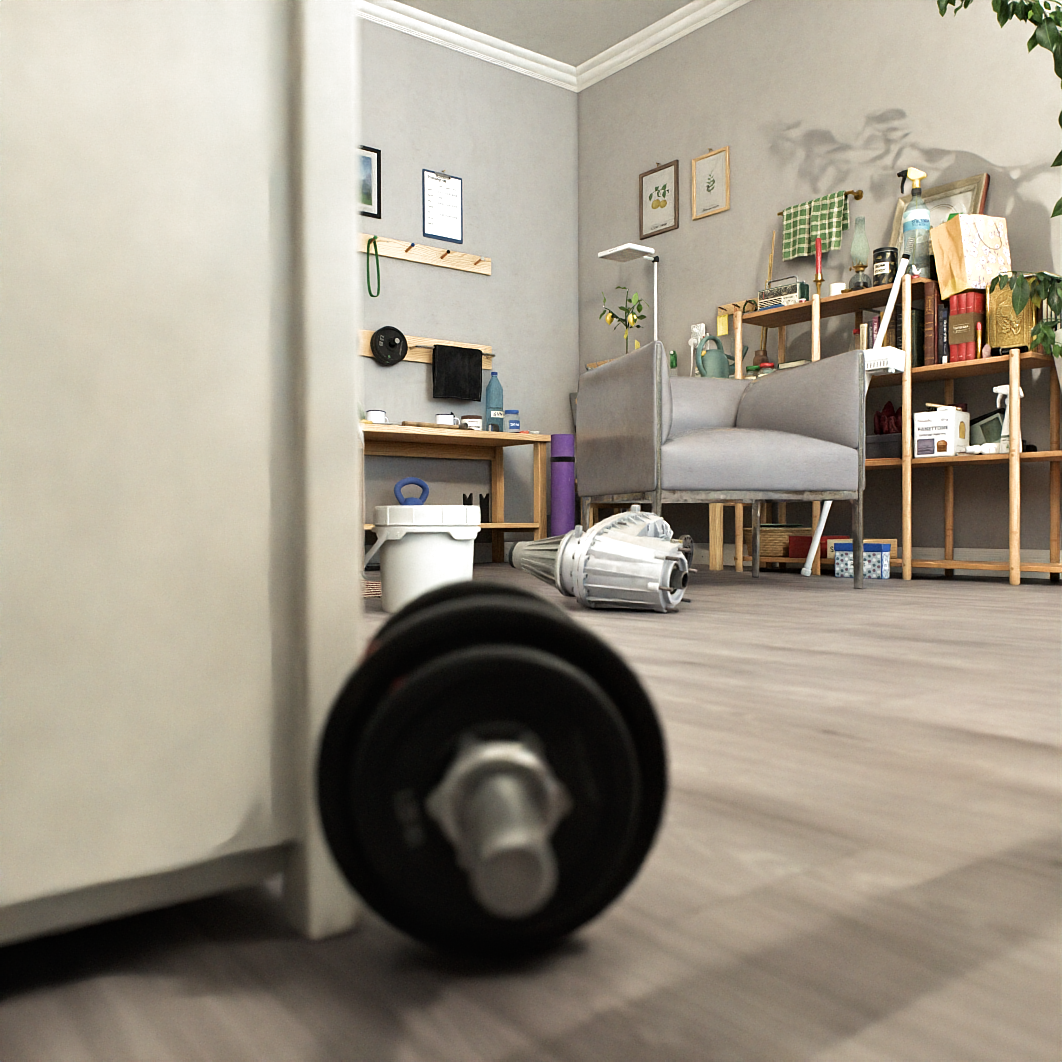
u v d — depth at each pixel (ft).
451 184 15.959
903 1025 1.357
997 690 3.984
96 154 1.447
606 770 1.529
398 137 15.368
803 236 13.556
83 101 1.435
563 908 1.517
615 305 16.903
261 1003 1.429
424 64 15.651
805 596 8.855
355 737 1.564
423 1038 1.330
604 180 17.086
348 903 1.672
